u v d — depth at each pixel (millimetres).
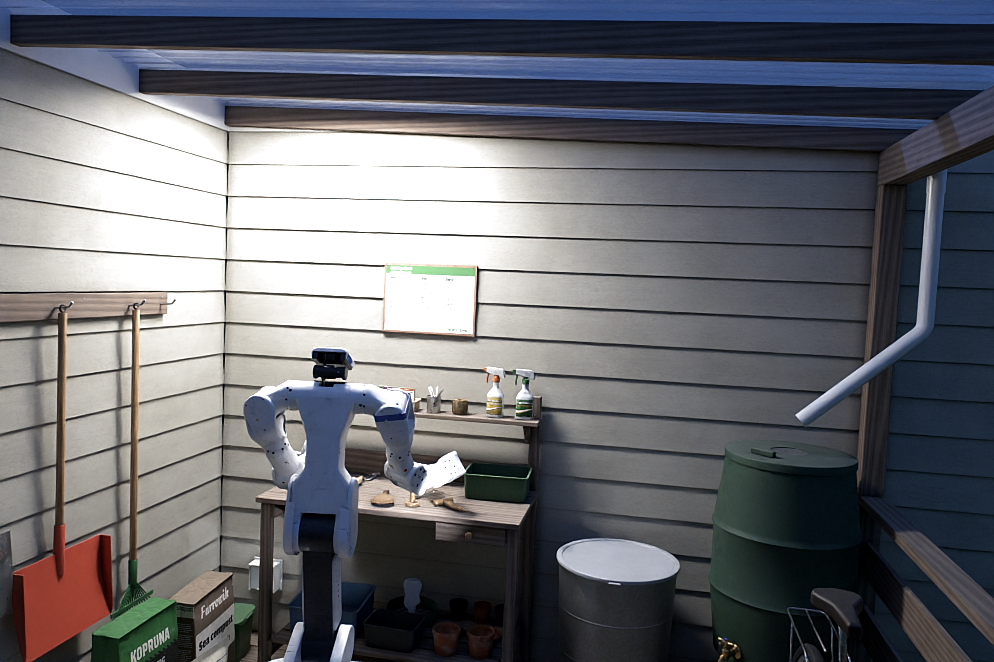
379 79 2885
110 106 2943
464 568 3639
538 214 3471
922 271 2861
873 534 3175
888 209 3093
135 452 3097
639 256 3392
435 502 3171
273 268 3746
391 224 3609
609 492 3479
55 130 2683
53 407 2740
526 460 3545
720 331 3341
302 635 2659
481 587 3623
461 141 3524
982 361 3138
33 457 2662
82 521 2914
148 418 3269
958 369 3163
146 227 3191
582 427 3485
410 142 3572
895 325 3112
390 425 2585
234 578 3884
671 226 3356
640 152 3365
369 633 3214
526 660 3541
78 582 2836
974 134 2217
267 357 3781
